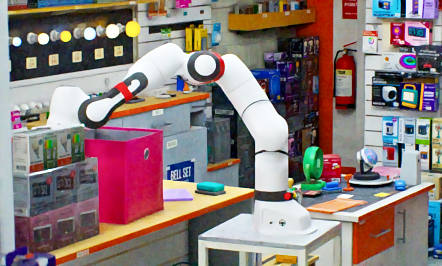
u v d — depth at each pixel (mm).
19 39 7159
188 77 4332
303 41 9848
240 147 9132
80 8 7471
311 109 10035
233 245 4330
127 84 4215
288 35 10085
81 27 7797
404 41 8292
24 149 3875
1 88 1923
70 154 4025
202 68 4265
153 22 8444
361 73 9712
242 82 4350
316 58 10055
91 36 7684
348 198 6193
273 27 9676
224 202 4702
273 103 9515
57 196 3973
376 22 8447
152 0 8090
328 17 10031
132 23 8030
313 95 10048
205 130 8057
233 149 9109
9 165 1951
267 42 9797
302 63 9859
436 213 7836
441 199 7882
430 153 8075
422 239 6526
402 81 8368
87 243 4062
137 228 4265
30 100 7442
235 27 9263
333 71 10071
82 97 4265
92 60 7913
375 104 8445
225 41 9277
